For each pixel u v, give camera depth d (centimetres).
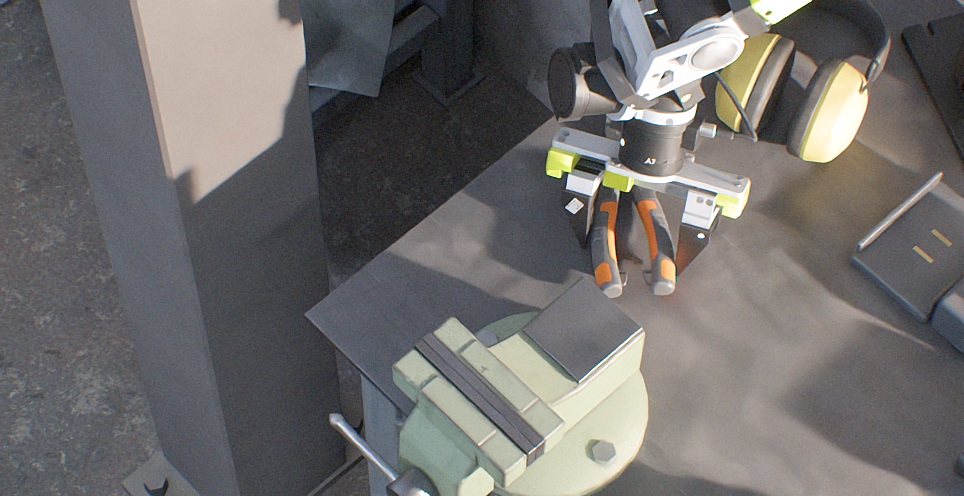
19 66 293.9
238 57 181.9
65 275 278.1
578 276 184.6
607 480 174.3
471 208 187.8
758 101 185.1
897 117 192.9
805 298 183.8
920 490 175.2
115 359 272.2
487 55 295.5
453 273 184.7
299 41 187.5
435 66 287.8
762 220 187.5
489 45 293.1
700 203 178.5
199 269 202.4
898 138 191.8
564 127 183.1
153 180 191.4
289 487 255.9
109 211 210.1
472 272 184.7
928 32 197.5
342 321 182.3
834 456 176.6
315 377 239.5
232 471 240.9
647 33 169.2
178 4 169.9
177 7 170.1
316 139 288.5
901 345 181.7
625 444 175.2
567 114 172.1
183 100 180.2
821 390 179.6
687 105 174.5
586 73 170.3
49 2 182.0
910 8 198.8
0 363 271.8
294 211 208.6
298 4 183.2
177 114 181.0
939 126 192.5
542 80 287.5
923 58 194.9
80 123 198.2
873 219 187.7
